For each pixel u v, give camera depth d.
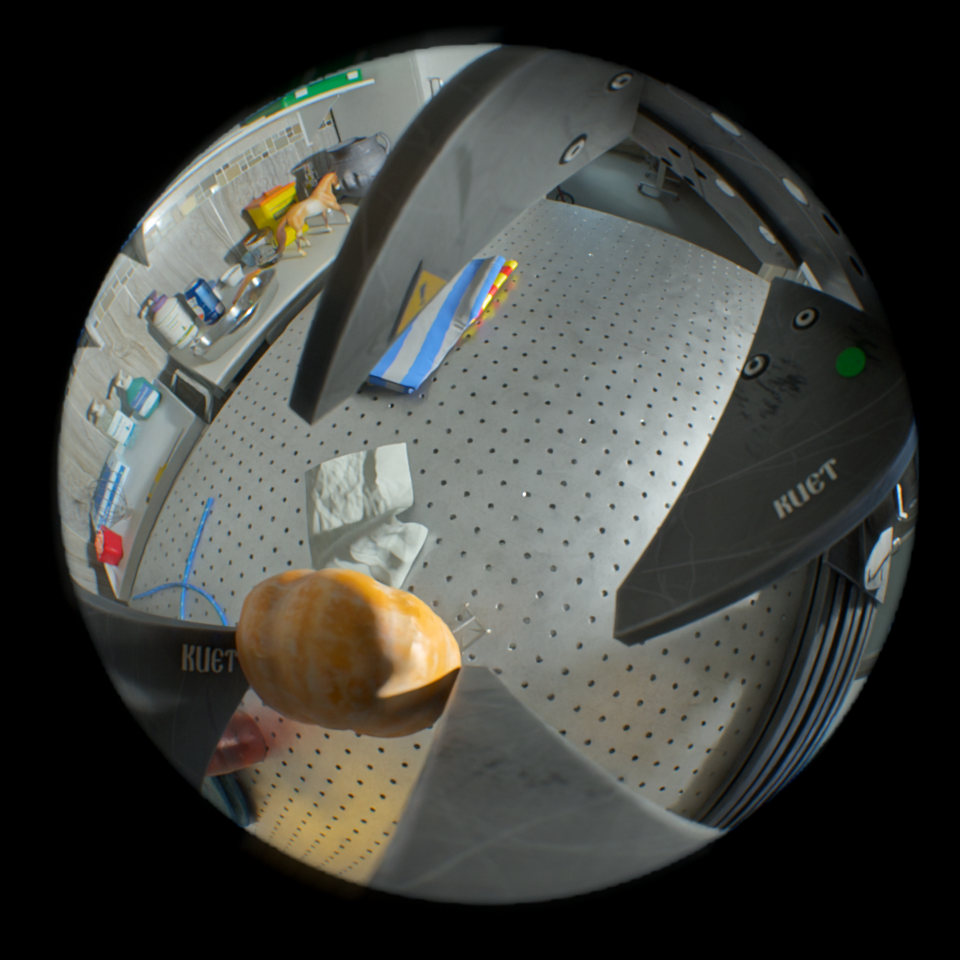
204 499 0.345
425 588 0.290
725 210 0.055
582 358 0.373
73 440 0.311
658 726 0.222
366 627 0.060
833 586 0.207
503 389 0.363
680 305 0.404
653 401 0.345
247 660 0.053
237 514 0.333
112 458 0.445
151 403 0.512
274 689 0.052
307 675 0.051
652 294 0.414
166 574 0.308
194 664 0.050
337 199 0.763
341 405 0.375
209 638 0.058
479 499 0.318
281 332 0.543
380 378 0.352
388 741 0.236
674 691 0.234
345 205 0.725
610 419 0.340
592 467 0.321
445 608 0.282
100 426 0.418
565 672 0.262
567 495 0.313
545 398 0.355
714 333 0.381
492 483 0.323
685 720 0.220
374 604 0.065
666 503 0.302
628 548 0.289
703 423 0.330
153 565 0.314
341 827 0.189
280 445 0.362
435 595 0.287
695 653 0.244
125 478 0.469
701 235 1.941
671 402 0.343
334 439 0.358
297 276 0.581
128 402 0.452
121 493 0.457
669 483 0.308
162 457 0.473
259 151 0.437
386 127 0.568
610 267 0.442
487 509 0.314
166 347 0.555
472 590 0.289
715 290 0.418
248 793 0.193
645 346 0.375
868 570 0.189
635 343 0.378
